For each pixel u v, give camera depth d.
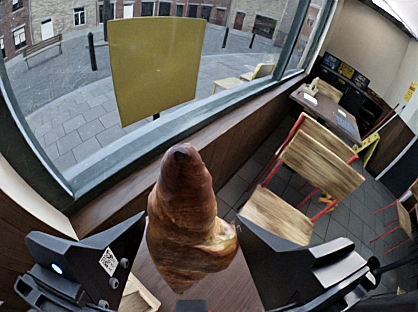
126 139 0.494
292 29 0.737
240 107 0.732
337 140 0.632
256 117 0.834
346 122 1.036
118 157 0.372
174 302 0.232
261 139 1.499
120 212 0.338
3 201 0.079
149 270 0.269
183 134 0.505
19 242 0.107
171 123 0.508
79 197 0.285
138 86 0.758
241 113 0.696
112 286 0.052
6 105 0.083
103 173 0.341
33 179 0.165
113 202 0.335
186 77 0.979
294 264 0.052
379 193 1.627
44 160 0.191
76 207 0.286
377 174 1.788
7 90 0.085
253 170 1.502
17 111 0.118
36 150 0.166
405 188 1.418
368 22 1.473
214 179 0.905
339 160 0.516
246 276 0.292
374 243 1.048
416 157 1.134
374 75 2.057
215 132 0.573
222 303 0.244
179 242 0.086
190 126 0.514
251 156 1.599
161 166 0.071
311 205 1.328
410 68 1.027
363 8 1.340
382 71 1.855
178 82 0.957
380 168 1.717
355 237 1.110
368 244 1.045
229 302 0.247
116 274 0.061
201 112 0.579
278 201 0.766
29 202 0.137
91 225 0.283
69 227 0.247
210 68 3.273
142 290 0.210
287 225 0.679
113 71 0.594
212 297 0.251
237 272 0.297
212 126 0.593
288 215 0.718
